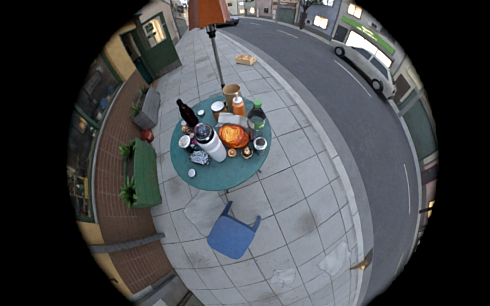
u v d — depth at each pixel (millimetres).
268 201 1158
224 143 521
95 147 364
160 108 1605
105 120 483
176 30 3179
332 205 1119
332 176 1228
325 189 1183
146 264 489
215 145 384
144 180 917
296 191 1186
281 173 1248
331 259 878
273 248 994
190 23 364
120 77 614
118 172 706
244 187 1204
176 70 2067
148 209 1049
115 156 692
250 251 986
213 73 1849
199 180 507
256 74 1800
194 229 1047
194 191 1182
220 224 687
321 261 888
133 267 290
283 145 1349
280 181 1222
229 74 1811
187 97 1640
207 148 372
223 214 735
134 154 854
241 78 1756
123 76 657
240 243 646
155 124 1433
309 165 1274
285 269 893
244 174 517
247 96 1598
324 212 1099
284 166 1272
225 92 517
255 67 1893
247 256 965
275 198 1167
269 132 582
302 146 1347
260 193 1184
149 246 721
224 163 532
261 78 1756
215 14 331
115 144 707
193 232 1035
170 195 1156
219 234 664
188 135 531
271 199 1164
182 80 1846
